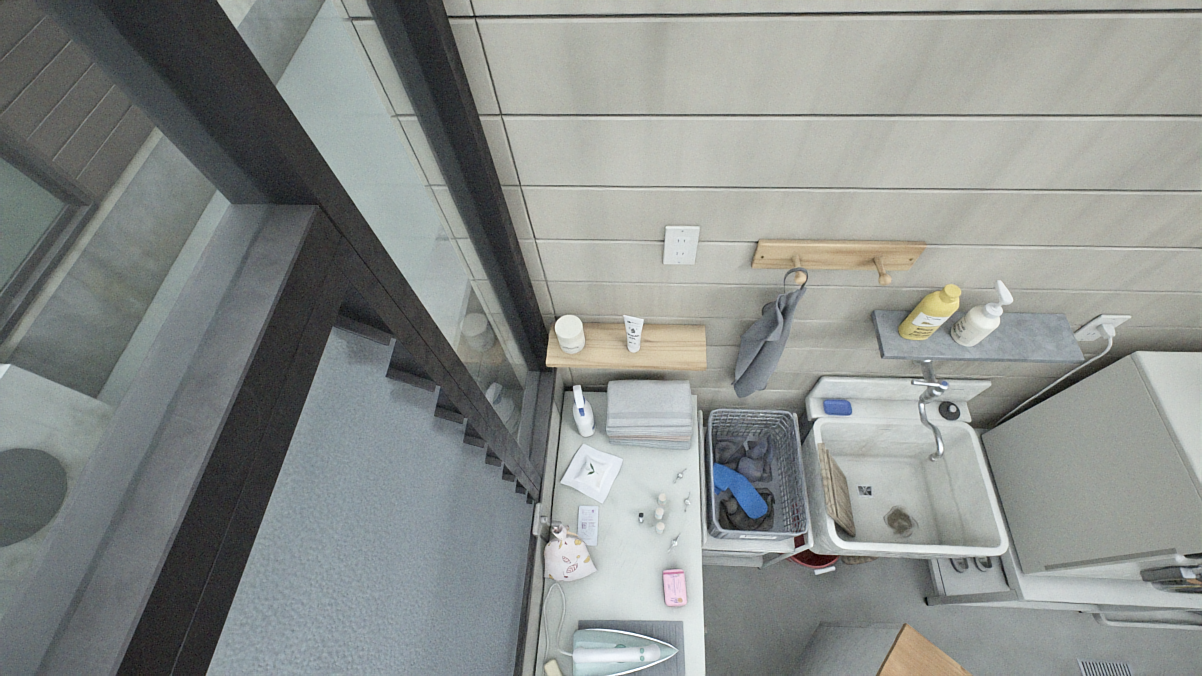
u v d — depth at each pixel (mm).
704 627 1496
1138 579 1596
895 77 737
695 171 907
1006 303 1079
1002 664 2040
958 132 813
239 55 341
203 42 314
